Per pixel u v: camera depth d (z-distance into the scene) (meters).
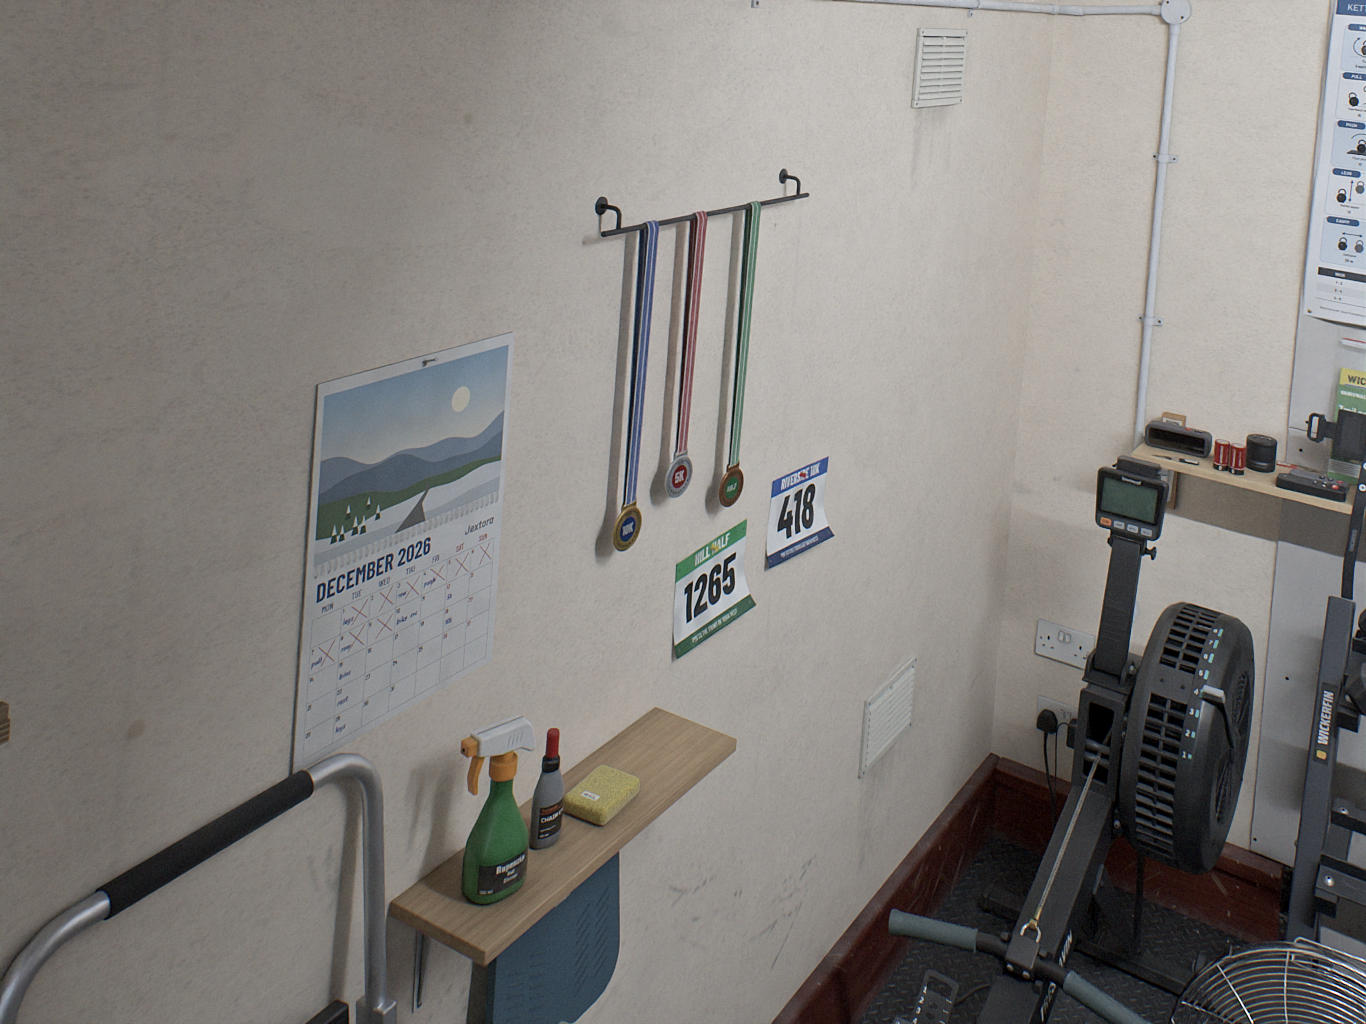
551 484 1.802
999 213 3.153
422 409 1.573
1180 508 3.227
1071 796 2.757
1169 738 2.664
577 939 1.895
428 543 1.605
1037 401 3.393
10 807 1.204
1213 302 3.178
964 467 3.120
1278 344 3.110
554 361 1.780
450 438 1.618
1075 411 3.346
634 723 2.028
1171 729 2.664
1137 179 3.257
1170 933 3.156
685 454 2.019
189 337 1.302
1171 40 3.188
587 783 1.833
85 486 1.228
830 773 2.653
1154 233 3.217
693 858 2.229
